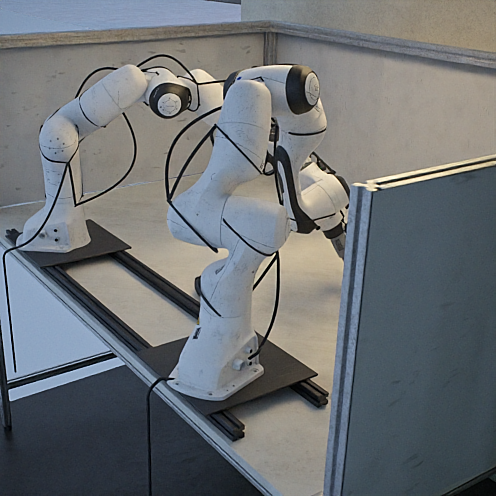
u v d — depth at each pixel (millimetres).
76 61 2707
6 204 2746
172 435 3014
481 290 1203
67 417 3117
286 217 1501
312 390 1595
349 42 2710
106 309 1930
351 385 1113
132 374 3431
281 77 1589
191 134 3079
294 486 1360
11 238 2358
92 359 3137
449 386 1248
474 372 1280
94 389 3313
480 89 2344
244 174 1533
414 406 1209
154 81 2155
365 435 1165
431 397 1227
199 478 2776
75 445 2946
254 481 1433
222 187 1526
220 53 3026
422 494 1325
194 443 2968
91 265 2264
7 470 2803
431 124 2536
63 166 2170
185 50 2934
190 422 1607
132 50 2814
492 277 1210
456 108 2439
